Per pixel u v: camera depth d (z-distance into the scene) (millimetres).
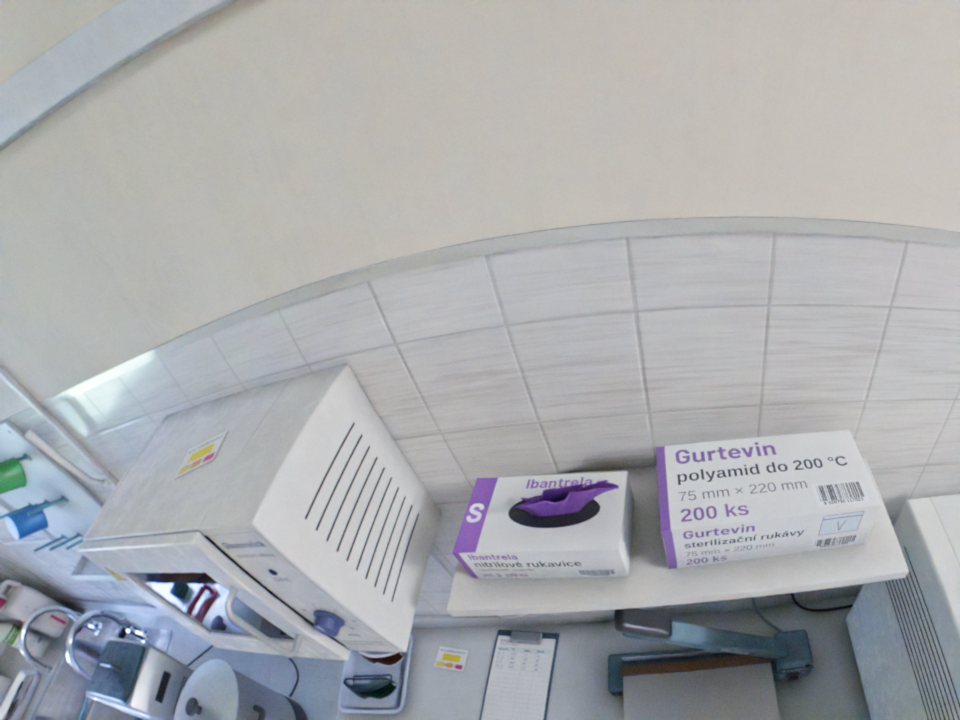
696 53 287
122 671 477
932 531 656
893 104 335
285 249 308
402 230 346
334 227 316
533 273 420
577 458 638
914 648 684
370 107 245
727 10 259
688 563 560
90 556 227
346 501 433
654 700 863
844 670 981
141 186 172
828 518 538
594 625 1014
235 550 303
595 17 247
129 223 187
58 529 408
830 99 330
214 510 283
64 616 606
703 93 316
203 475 310
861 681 965
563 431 594
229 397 397
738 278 467
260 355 384
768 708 867
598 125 322
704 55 289
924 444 725
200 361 350
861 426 673
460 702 861
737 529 521
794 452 582
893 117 346
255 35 144
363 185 297
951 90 323
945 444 732
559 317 466
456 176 324
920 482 805
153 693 529
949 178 396
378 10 181
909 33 280
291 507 338
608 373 536
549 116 306
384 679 858
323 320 386
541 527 516
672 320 495
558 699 896
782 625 1045
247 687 584
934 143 367
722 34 276
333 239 324
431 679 882
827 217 424
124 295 233
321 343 406
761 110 334
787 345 545
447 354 468
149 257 225
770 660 932
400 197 320
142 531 251
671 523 503
